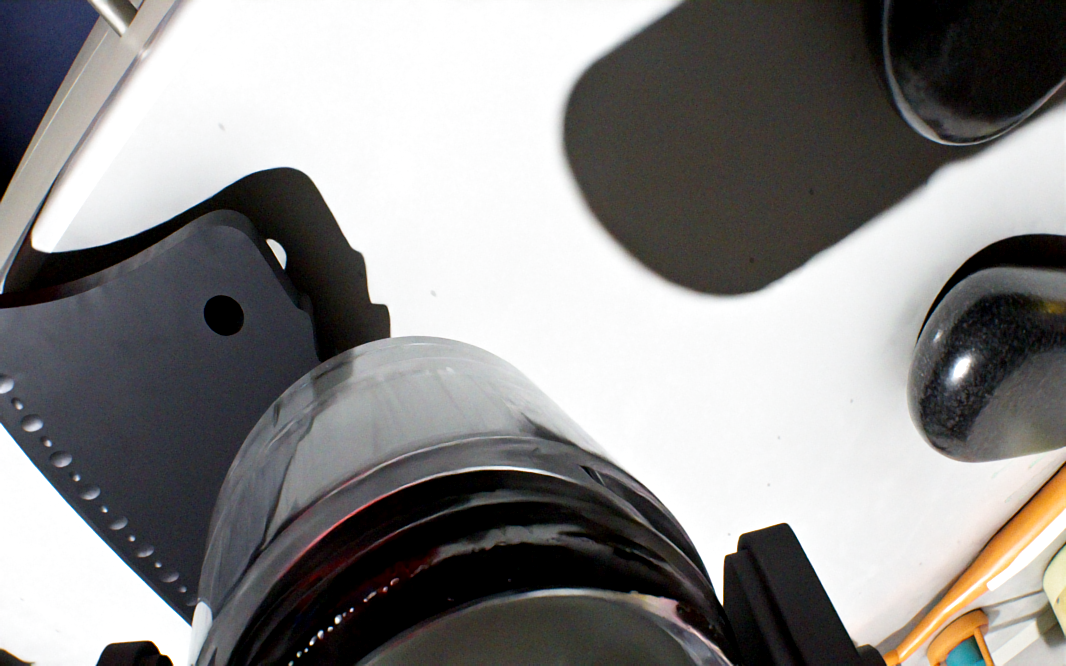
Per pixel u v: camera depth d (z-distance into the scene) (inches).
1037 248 7.49
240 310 6.11
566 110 5.63
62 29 35.63
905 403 8.57
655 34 5.39
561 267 6.47
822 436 8.57
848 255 6.99
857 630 12.13
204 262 5.19
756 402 7.97
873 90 5.96
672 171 6.10
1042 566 12.99
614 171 6.01
